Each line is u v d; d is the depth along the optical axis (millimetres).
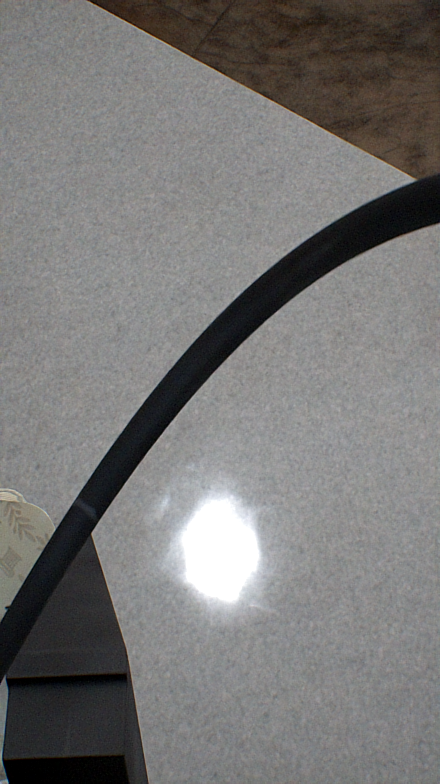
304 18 2039
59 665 285
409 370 530
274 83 1987
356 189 573
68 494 521
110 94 613
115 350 549
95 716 281
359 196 571
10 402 543
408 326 539
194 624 491
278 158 585
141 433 202
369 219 165
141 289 561
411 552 494
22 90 620
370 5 2037
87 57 625
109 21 634
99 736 278
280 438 522
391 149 1906
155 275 564
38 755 277
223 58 2020
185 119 601
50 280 569
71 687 285
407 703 469
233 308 189
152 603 496
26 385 546
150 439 203
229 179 583
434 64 1970
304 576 494
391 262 554
